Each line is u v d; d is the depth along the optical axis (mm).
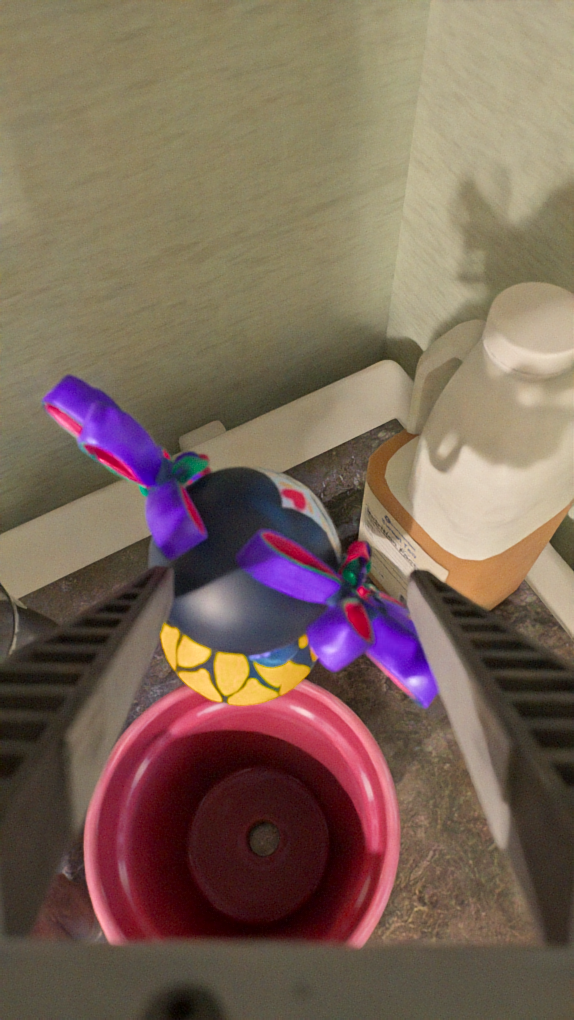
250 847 411
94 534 531
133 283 509
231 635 183
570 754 92
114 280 499
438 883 406
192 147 449
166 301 537
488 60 431
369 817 340
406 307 656
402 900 403
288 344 651
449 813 425
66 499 665
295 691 343
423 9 455
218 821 415
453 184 514
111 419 160
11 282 459
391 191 566
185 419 661
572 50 375
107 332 532
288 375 688
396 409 583
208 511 185
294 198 522
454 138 491
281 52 430
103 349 543
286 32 422
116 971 51
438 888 405
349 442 564
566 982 50
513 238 482
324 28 431
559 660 122
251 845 419
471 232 520
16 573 517
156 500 179
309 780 416
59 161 414
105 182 438
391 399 589
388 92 491
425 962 52
